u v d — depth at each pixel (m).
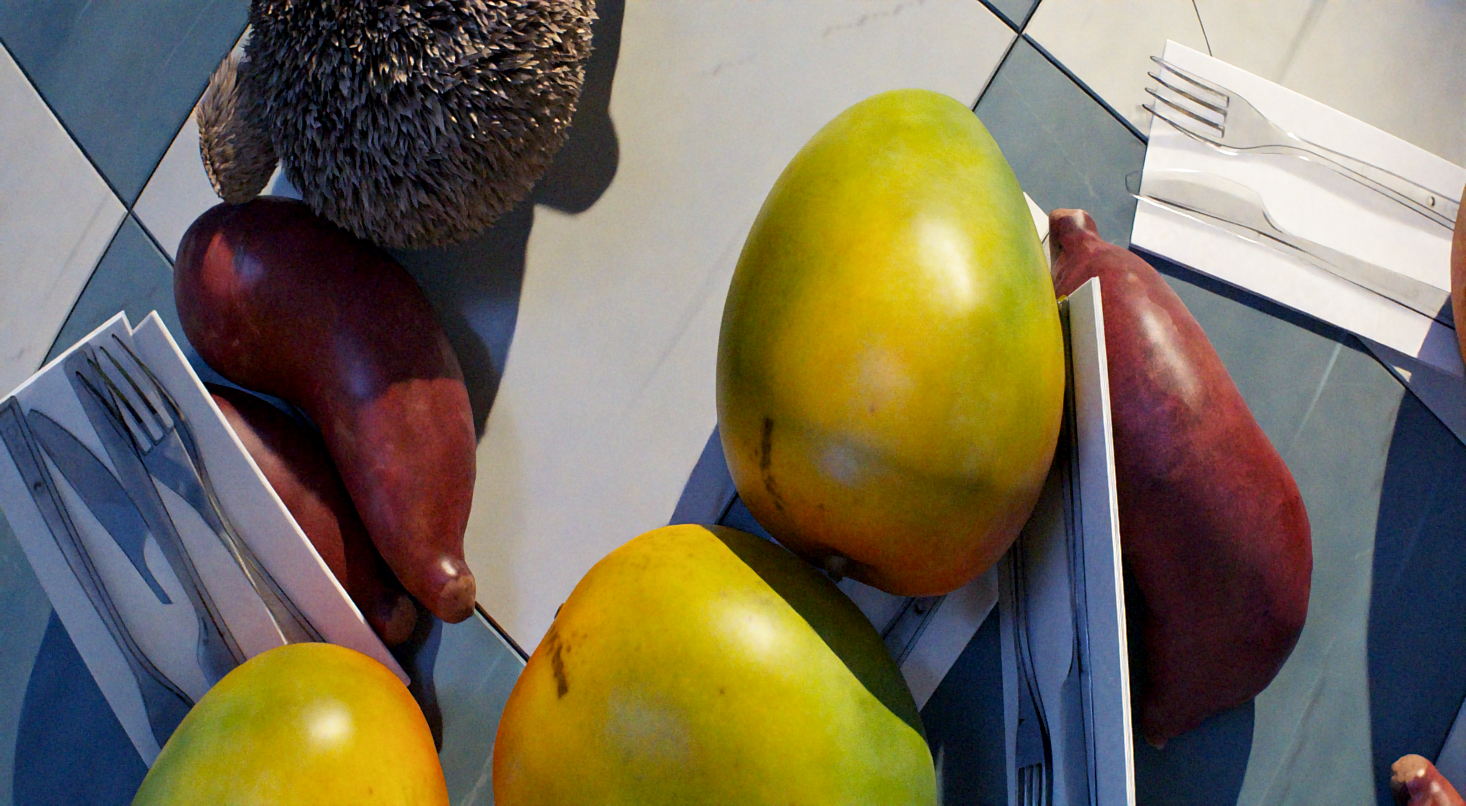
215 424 0.448
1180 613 0.479
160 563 0.456
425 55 0.455
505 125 0.480
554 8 0.483
